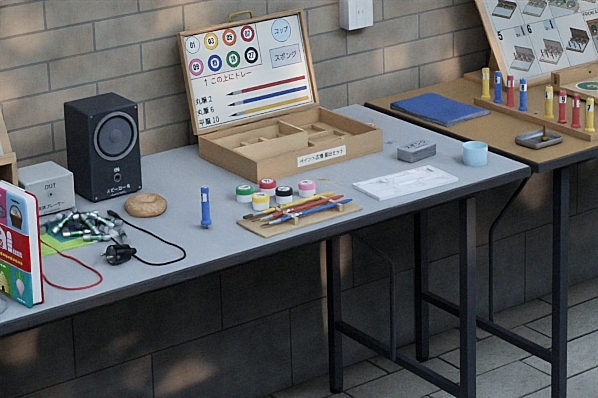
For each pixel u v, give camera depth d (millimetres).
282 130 3499
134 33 3407
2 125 3067
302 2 3652
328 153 3321
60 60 3314
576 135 3441
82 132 3143
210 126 3438
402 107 3675
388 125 3582
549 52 3907
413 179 3197
